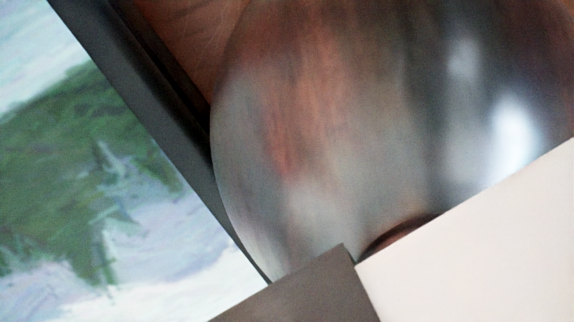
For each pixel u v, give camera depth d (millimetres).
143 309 199
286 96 149
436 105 141
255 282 197
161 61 186
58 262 194
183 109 185
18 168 185
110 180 187
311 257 147
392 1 149
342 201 142
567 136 147
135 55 178
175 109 183
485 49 146
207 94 199
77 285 196
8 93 179
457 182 139
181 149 185
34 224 190
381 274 51
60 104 180
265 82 152
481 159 140
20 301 198
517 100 144
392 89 143
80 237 192
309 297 50
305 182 145
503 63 145
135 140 184
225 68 162
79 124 182
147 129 183
